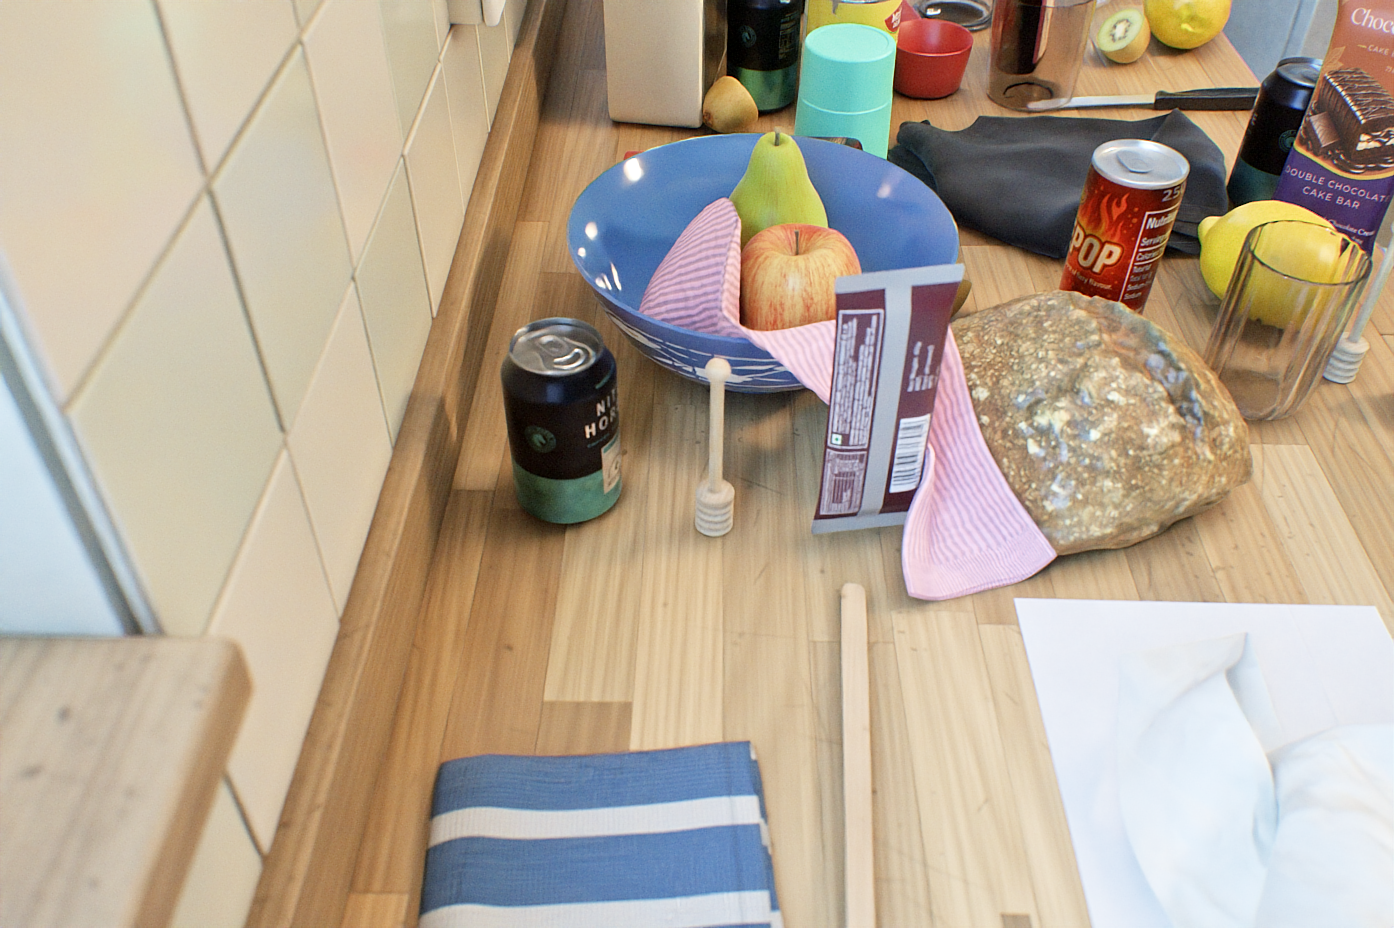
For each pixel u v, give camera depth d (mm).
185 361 360
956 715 557
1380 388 738
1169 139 936
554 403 580
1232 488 635
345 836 482
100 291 309
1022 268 833
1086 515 597
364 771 507
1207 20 1051
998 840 510
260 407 420
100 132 308
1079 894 493
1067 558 631
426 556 608
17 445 298
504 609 601
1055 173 902
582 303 799
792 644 586
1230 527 649
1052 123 978
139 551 333
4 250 267
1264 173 853
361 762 502
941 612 602
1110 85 1043
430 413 621
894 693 565
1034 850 507
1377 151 759
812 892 492
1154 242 705
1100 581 619
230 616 395
